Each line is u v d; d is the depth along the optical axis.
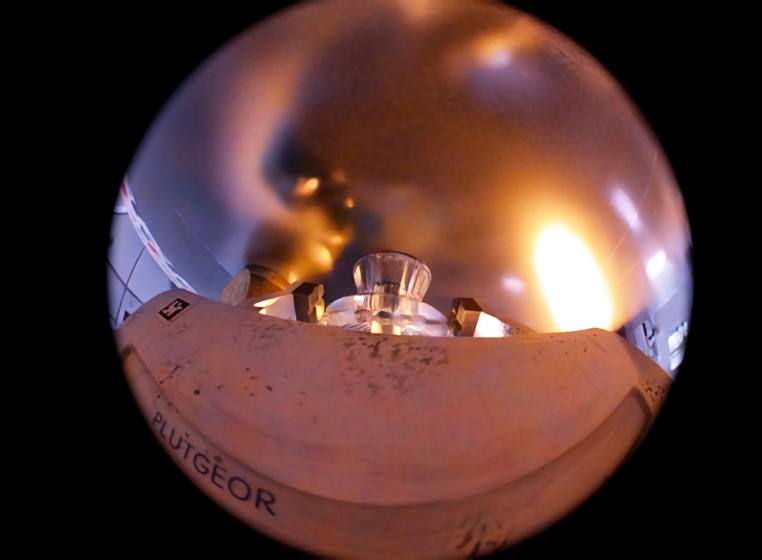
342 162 0.058
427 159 0.056
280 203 0.072
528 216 0.069
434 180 0.063
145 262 0.149
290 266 0.112
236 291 0.095
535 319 0.154
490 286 0.114
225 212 0.073
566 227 0.068
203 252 0.104
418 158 0.056
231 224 0.081
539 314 0.145
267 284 0.108
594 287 0.104
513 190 0.060
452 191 0.066
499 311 0.141
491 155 0.051
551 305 0.131
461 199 0.068
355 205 0.074
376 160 0.058
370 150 0.055
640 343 0.347
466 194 0.066
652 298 0.111
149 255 0.166
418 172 0.061
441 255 0.095
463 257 0.095
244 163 0.052
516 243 0.082
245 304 0.055
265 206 0.073
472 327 0.081
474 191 0.064
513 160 0.050
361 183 0.066
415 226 0.081
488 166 0.055
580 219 0.061
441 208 0.073
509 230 0.077
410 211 0.075
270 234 0.088
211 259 0.112
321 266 0.109
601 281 0.097
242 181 0.059
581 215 0.059
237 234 0.088
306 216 0.079
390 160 0.058
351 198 0.071
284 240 0.092
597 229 0.062
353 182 0.065
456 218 0.076
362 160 0.058
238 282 0.102
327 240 0.091
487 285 0.113
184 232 0.082
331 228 0.085
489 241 0.084
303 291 0.077
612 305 0.130
